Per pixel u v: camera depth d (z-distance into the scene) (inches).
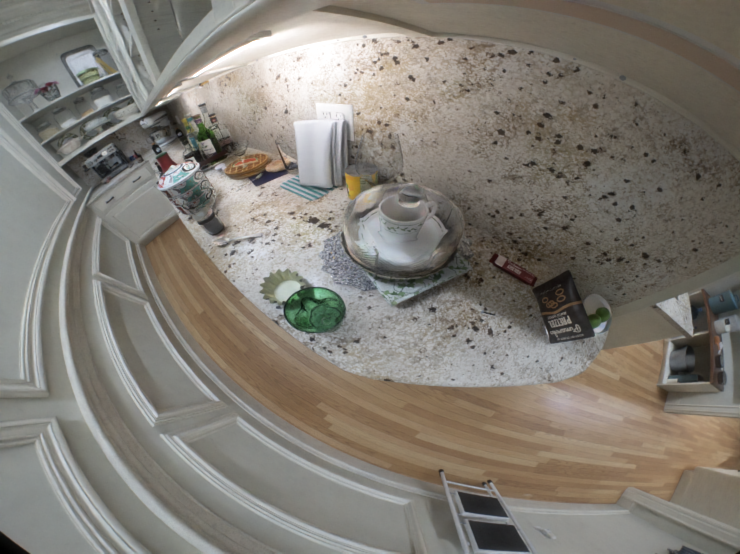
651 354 32.69
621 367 33.24
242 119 24.54
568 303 11.19
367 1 2.08
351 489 12.54
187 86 16.14
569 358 11.76
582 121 6.59
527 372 11.53
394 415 33.30
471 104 10.00
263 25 2.02
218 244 17.64
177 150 37.84
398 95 11.92
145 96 12.82
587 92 4.85
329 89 13.77
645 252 8.92
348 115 15.78
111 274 26.71
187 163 16.52
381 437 29.13
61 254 12.38
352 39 7.78
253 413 26.66
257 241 18.30
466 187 16.69
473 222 19.57
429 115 12.47
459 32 4.96
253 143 29.55
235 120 25.76
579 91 5.11
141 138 39.78
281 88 15.55
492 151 12.45
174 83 6.30
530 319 14.35
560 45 2.84
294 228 19.33
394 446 27.34
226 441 13.78
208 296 48.72
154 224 55.99
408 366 12.40
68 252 13.85
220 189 23.56
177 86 10.77
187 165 16.28
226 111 24.45
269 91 16.59
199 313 45.17
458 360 12.61
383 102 13.12
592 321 12.96
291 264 16.98
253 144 29.85
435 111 11.91
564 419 26.70
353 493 11.44
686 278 6.37
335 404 34.63
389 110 13.65
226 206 21.35
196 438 10.59
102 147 27.28
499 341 13.37
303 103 16.70
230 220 19.93
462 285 16.30
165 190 15.49
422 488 15.84
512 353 12.68
